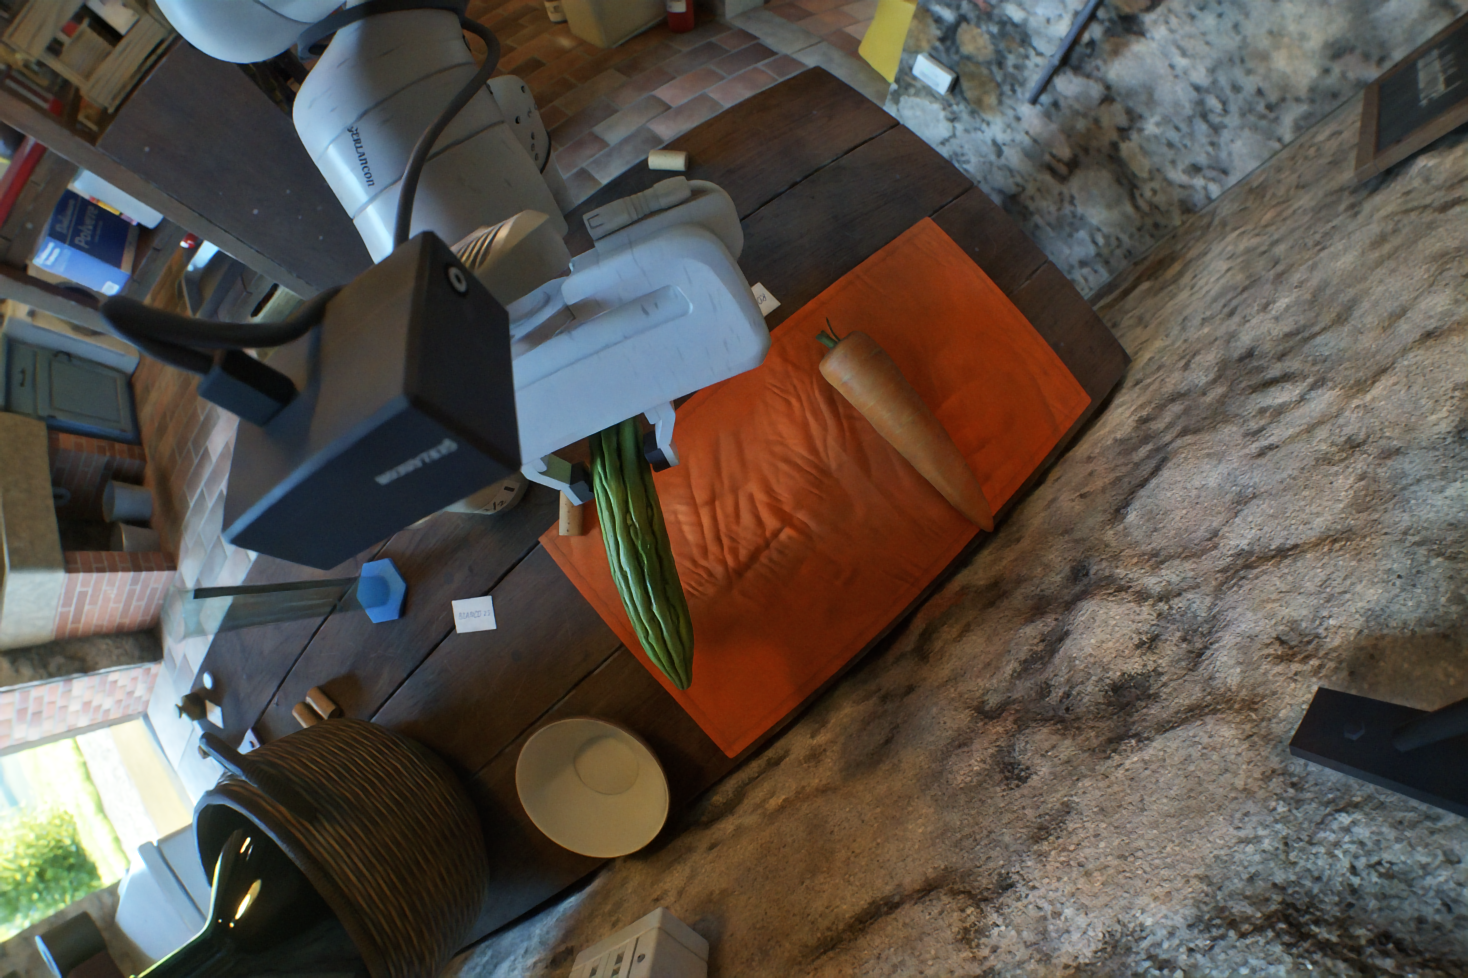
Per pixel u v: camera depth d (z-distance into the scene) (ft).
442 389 0.220
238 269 2.630
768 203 1.576
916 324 1.548
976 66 3.030
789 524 1.519
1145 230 3.022
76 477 3.037
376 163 0.330
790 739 1.502
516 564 1.535
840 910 0.658
